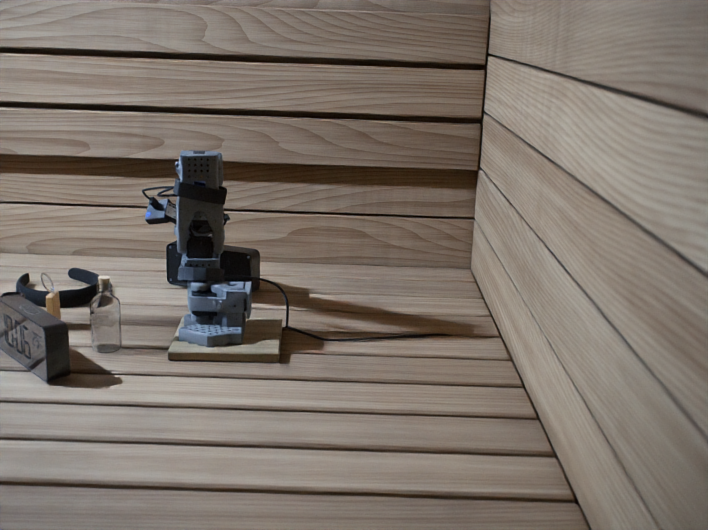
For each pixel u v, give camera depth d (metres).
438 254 1.720
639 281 0.733
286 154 1.639
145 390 1.113
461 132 1.628
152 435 0.996
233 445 0.989
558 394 0.994
